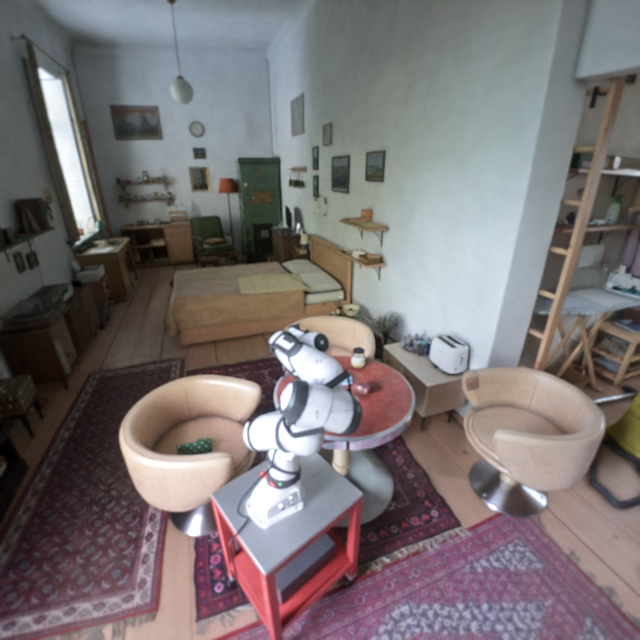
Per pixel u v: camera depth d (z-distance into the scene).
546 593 1.479
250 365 3.324
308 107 4.647
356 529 1.349
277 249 5.881
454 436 2.435
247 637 1.346
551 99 1.604
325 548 1.386
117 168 6.142
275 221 6.892
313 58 4.222
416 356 2.580
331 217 4.437
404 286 3.032
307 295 3.998
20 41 3.510
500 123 1.845
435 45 2.209
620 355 2.967
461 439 2.406
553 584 1.513
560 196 1.869
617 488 1.990
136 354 3.529
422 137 2.493
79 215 5.235
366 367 2.019
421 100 2.436
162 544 1.706
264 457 2.255
